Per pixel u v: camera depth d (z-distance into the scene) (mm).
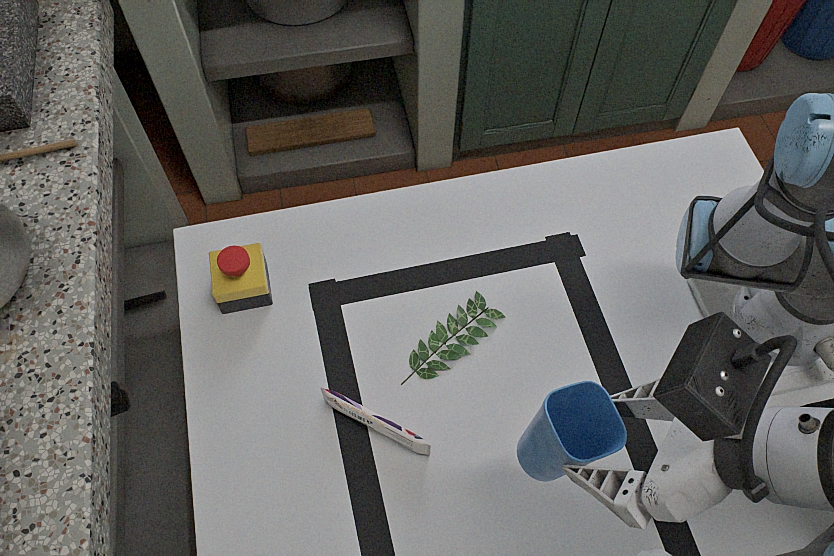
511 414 886
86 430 845
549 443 587
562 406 637
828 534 459
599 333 942
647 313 957
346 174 1932
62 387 871
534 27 1583
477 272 985
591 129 1928
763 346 424
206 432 872
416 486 842
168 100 1562
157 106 2073
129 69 2145
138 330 1640
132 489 1464
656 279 983
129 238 1721
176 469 1484
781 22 1887
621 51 1704
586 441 637
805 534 819
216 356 921
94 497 824
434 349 927
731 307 947
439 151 1903
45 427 846
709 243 726
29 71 1086
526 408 890
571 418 648
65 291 936
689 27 1680
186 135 1665
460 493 838
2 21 1076
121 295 1346
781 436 443
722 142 1104
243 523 820
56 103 1096
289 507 829
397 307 958
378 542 811
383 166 1934
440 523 822
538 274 985
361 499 834
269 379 906
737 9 1670
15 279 884
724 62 1823
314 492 837
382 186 1940
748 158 1089
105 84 1158
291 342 931
